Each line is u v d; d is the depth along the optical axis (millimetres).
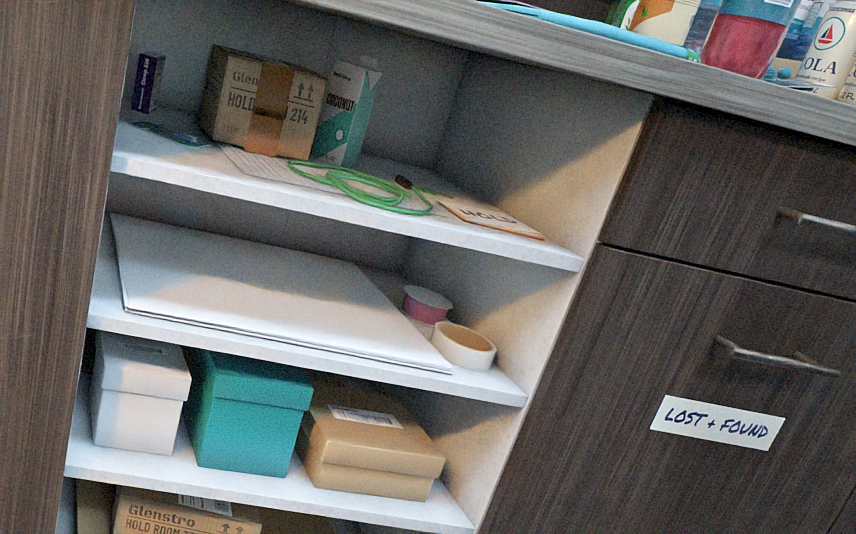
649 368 921
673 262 870
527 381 957
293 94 958
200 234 1219
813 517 1032
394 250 1307
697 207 844
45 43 730
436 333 1017
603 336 899
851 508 1031
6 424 888
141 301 911
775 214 854
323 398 1100
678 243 860
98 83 748
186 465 1001
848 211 860
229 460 1005
